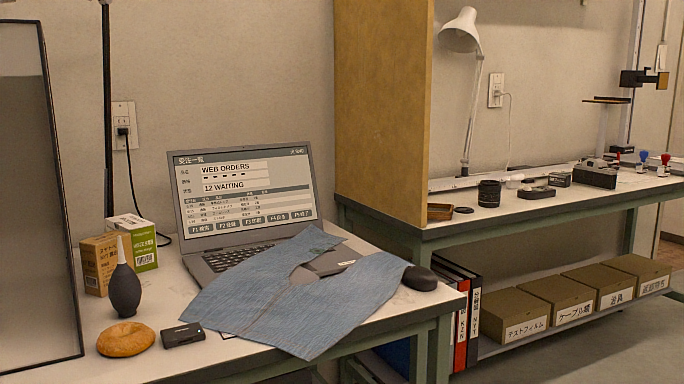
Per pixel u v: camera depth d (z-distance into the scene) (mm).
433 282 1035
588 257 2379
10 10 1154
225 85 1420
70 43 1223
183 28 1338
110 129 1197
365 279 1093
